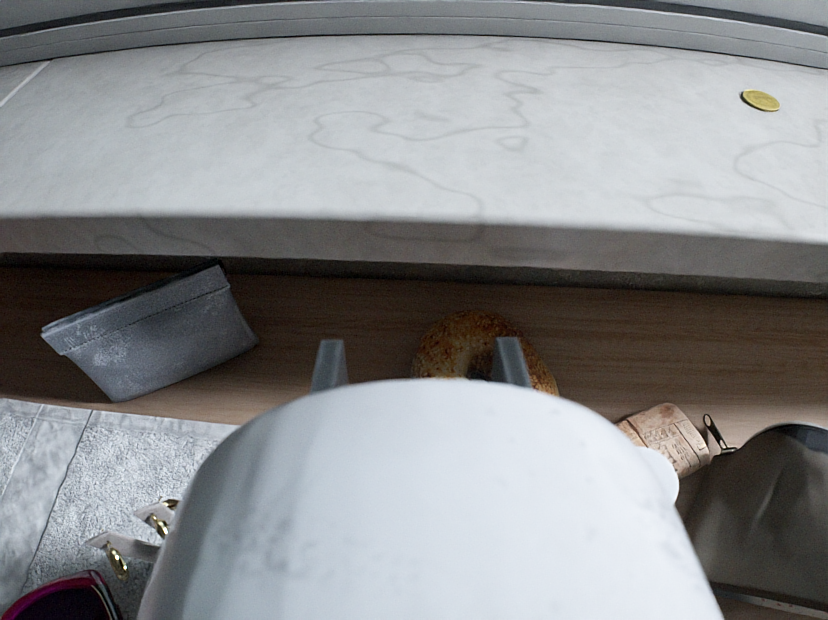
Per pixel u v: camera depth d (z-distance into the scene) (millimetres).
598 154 215
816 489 208
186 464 279
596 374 316
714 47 281
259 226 201
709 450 280
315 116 239
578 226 190
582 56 276
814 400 296
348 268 372
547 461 54
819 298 357
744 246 189
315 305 356
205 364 312
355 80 260
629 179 204
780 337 328
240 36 301
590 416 66
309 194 201
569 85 254
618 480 55
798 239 183
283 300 359
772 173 207
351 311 352
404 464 51
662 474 142
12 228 211
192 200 202
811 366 312
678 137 224
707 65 273
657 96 248
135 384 294
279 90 257
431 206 195
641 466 62
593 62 271
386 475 50
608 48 283
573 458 55
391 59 275
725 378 310
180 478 274
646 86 254
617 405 302
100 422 296
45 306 361
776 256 192
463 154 216
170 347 286
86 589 218
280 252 213
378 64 272
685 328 336
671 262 200
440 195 199
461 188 201
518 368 88
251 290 366
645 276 354
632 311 346
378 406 60
